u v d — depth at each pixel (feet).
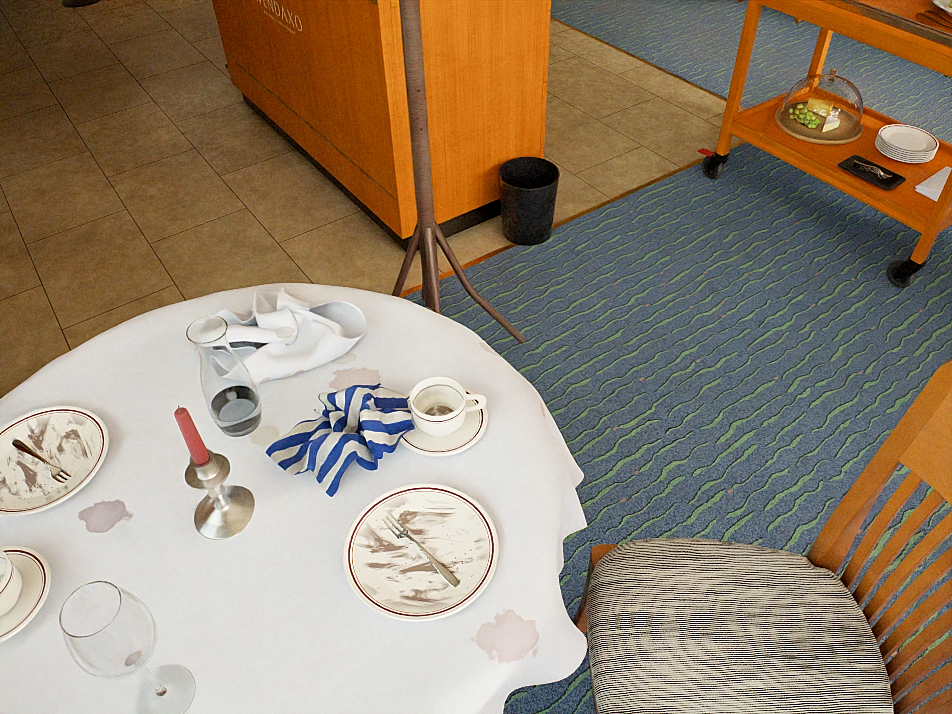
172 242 9.229
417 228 6.556
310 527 3.443
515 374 4.125
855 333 7.850
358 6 7.123
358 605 3.166
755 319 8.032
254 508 3.498
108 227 9.496
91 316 8.263
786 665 3.780
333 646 3.038
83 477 3.596
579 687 5.296
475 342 4.280
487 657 2.972
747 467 6.643
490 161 8.785
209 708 2.863
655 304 8.233
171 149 10.893
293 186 10.087
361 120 8.202
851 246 8.935
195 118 11.571
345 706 2.862
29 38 14.197
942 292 8.304
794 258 8.782
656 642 3.889
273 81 10.070
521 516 3.420
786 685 3.708
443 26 7.345
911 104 11.559
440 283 8.555
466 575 3.223
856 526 4.032
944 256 8.774
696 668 3.783
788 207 9.540
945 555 3.508
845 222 9.291
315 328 4.229
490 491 3.553
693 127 11.069
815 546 4.266
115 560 3.331
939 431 3.496
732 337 7.839
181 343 4.341
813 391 7.275
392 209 8.540
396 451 3.752
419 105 5.713
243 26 10.143
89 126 11.486
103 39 14.014
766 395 7.250
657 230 9.219
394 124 7.676
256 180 10.219
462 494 3.483
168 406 3.992
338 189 10.010
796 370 7.481
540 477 3.582
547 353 7.717
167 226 9.480
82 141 11.147
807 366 7.518
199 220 9.559
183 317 4.471
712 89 11.963
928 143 8.695
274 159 10.611
